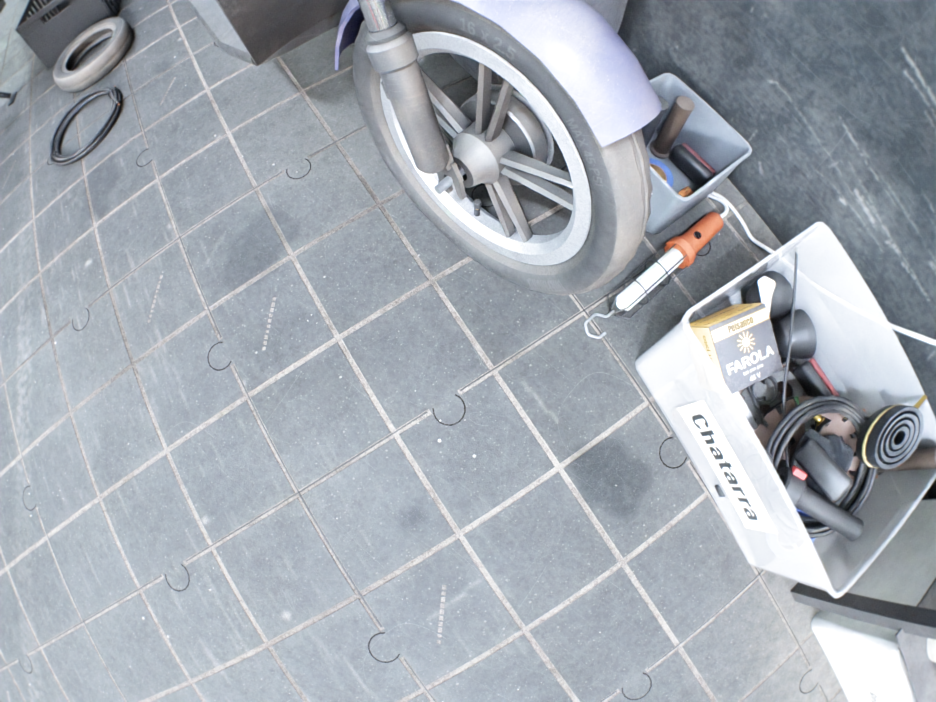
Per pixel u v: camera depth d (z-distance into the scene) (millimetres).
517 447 651
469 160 497
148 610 579
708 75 664
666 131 716
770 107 594
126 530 612
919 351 543
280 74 839
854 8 363
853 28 385
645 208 419
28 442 643
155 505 624
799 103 541
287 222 744
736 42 571
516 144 506
